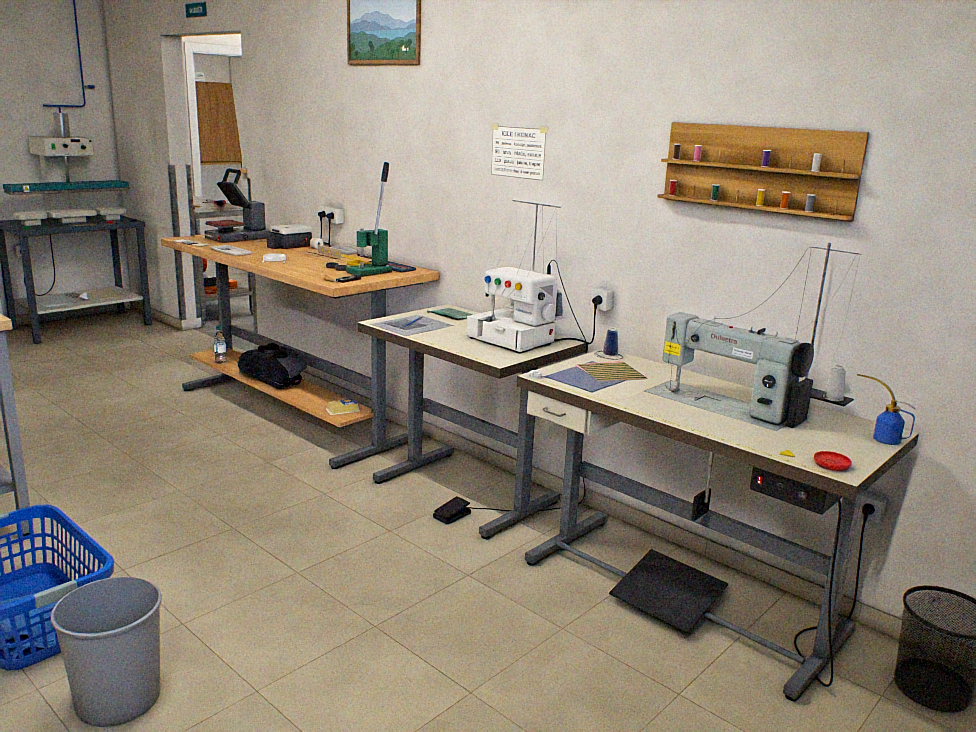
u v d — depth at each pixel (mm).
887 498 2705
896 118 2462
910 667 2618
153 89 5577
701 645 2687
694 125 2899
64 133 5488
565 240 3411
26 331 5791
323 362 4270
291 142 4604
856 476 2210
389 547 3194
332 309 4649
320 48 4264
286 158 4667
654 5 2929
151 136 5730
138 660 2214
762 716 2380
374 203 4211
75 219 5675
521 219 3553
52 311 5564
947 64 2344
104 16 5861
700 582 2870
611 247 3260
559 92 3285
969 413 2484
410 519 3416
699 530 3238
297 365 4270
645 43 2982
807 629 2787
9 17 5440
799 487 2288
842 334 2700
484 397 3933
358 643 2621
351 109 4190
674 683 2501
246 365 4338
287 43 4449
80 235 6106
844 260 2649
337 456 3881
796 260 2757
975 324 2425
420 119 3860
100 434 4120
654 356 3222
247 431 4237
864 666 2619
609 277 3295
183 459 3880
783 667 2597
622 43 3047
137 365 5179
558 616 2807
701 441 2445
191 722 2261
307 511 3444
